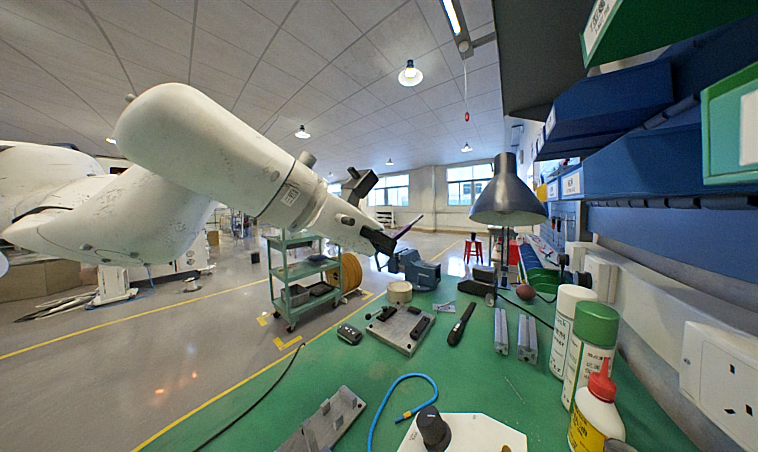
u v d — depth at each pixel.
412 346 0.401
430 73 2.200
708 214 0.172
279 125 3.529
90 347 1.079
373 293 2.233
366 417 0.258
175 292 2.000
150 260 0.119
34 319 1.372
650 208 0.261
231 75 2.018
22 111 2.340
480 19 1.455
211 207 0.163
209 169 0.112
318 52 1.819
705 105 0.060
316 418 0.248
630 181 0.164
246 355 1.180
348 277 1.992
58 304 1.568
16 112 2.370
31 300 1.662
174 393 0.833
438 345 0.420
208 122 0.108
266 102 2.689
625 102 0.235
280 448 0.203
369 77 2.266
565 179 0.253
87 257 0.106
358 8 1.370
